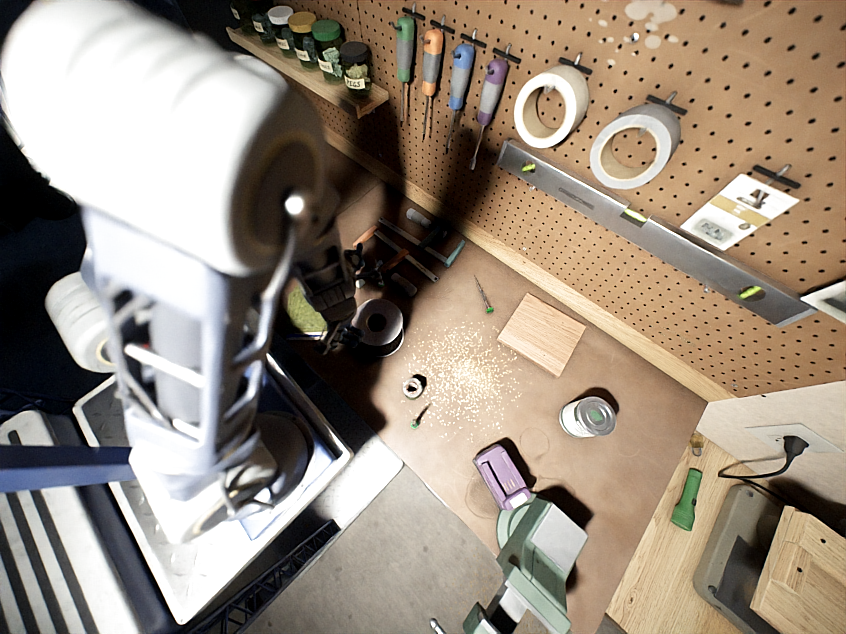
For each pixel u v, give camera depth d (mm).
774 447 781
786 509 628
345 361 850
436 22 590
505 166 681
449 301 927
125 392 227
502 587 586
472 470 737
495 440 764
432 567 1377
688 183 498
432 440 765
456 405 800
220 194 120
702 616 761
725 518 823
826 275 460
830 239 430
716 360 691
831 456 696
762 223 446
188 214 124
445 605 1323
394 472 1375
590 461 744
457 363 847
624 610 766
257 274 187
